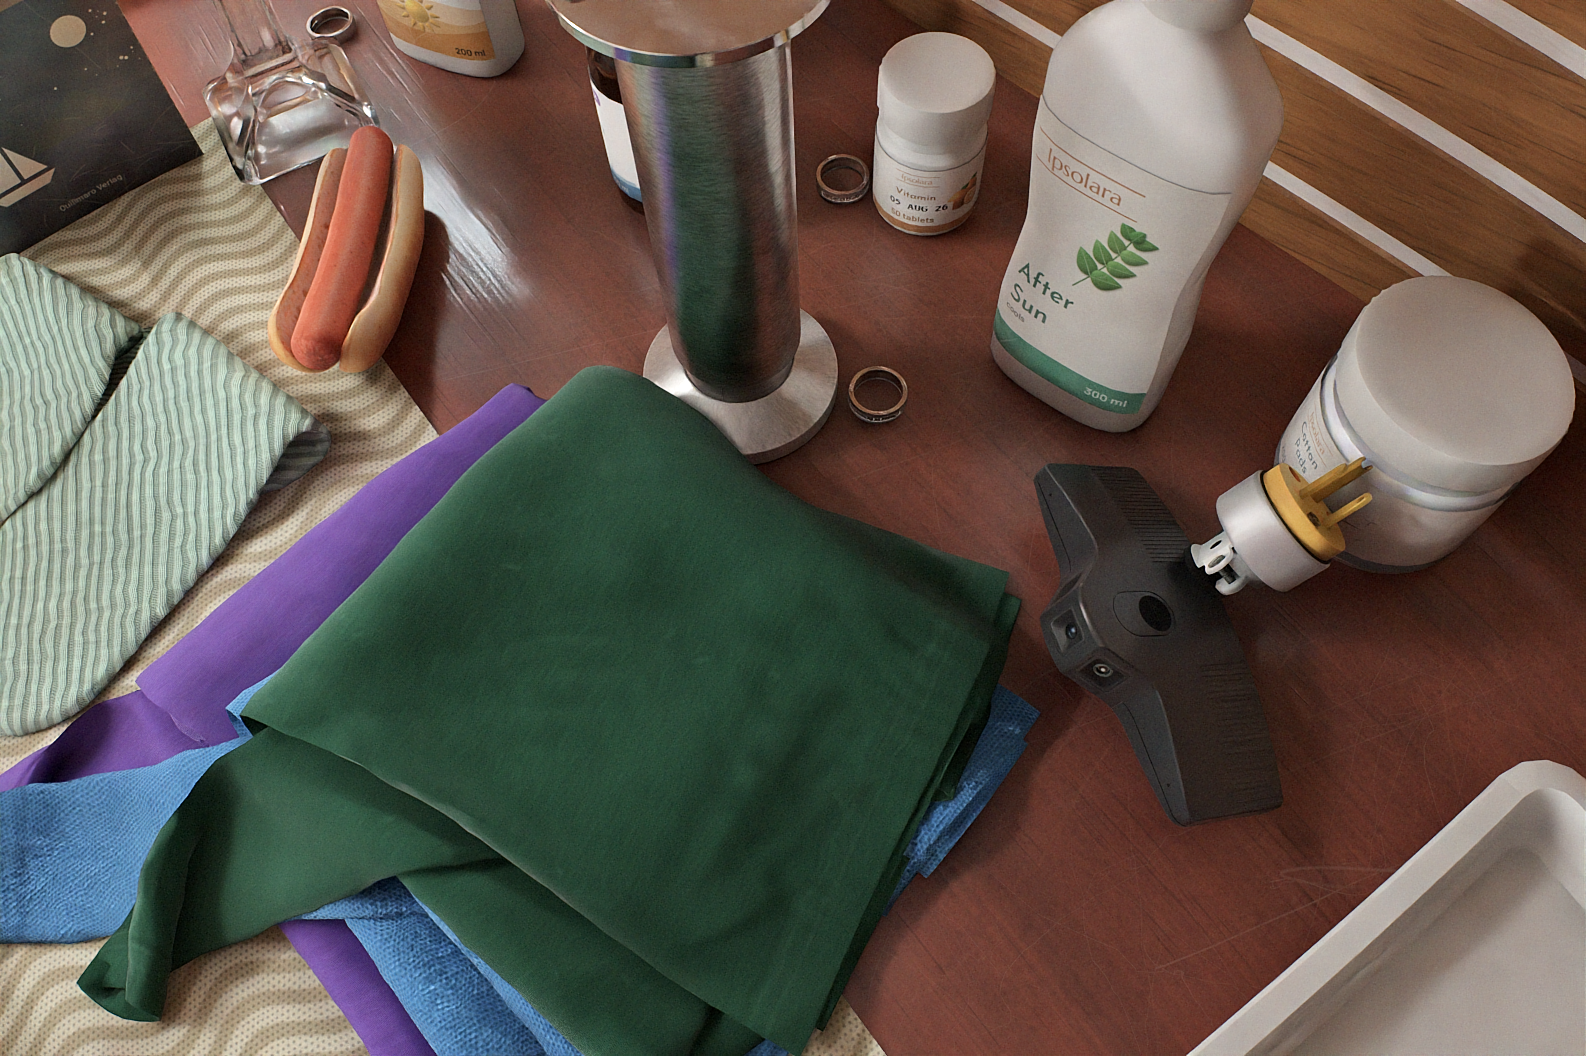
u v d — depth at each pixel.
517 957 0.355
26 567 0.451
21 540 0.455
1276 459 0.454
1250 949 0.382
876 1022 0.375
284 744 0.382
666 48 0.290
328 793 0.374
